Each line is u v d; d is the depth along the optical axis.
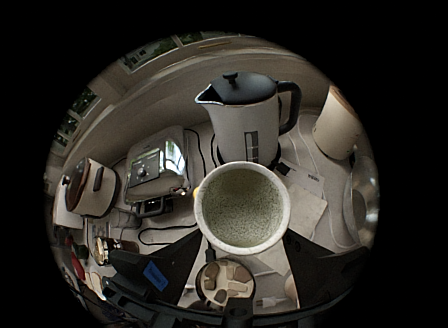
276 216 0.118
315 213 0.257
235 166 0.116
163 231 0.374
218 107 0.168
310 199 0.270
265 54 0.161
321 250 0.059
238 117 0.169
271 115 0.168
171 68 0.229
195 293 0.300
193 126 0.446
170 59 0.221
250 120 0.170
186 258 0.095
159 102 0.342
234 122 0.181
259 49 0.168
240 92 0.143
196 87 0.310
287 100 0.346
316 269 0.052
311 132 0.311
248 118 0.167
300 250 0.073
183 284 0.089
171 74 0.223
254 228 0.156
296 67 0.187
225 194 0.170
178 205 0.380
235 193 0.171
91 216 0.395
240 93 0.142
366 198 0.197
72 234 0.623
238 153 0.253
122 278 0.059
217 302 0.164
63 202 0.408
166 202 0.342
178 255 0.086
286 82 0.145
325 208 0.258
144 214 0.313
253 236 0.151
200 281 0.180
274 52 0.151
